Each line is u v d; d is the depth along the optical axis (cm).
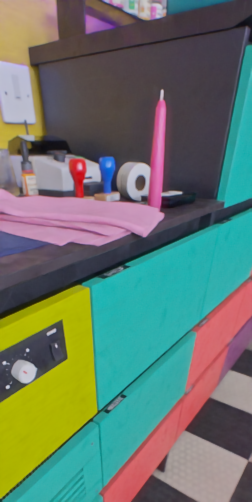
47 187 58.2
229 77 45.7
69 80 59.4
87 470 52.9
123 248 42.8
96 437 50.6
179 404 87.7
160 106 37.6
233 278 80.5
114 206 40.7
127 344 46.4
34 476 41.7
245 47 43.7
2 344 27.0
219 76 46.3
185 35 45.9
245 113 47.8
